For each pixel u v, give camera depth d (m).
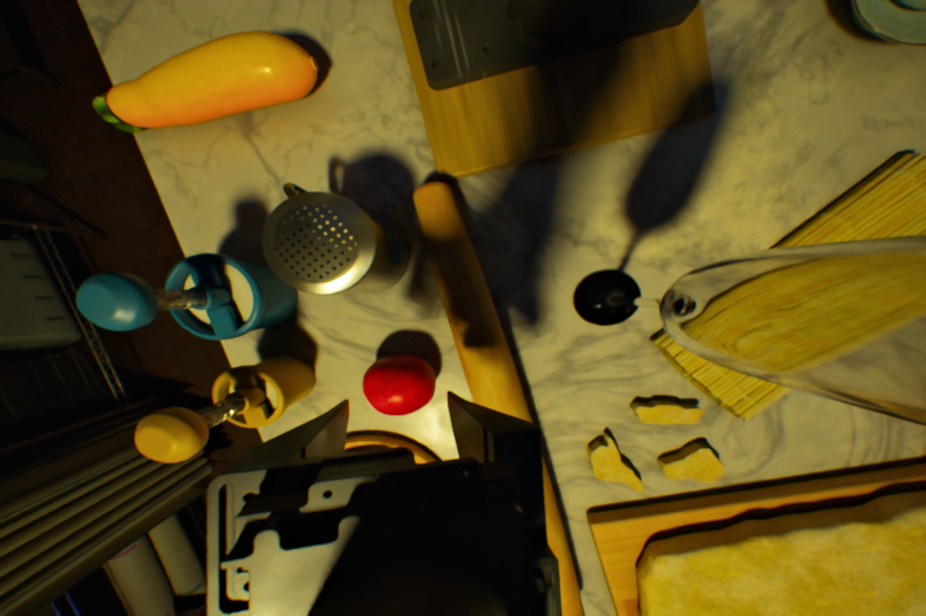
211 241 0.265
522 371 0.261
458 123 0.223
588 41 0.201
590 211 0.236
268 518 0.073
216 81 0.204
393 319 0.263
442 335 0.262
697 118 0.214
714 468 0.250
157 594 1.071
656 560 0.244
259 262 0.265
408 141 0.239
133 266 1.244
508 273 0.249
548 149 0.221
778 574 0.230
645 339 0.249
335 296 0.264
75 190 1.211
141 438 0.162
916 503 0.222
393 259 0.203
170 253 1.222
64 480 0.784
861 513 0.230
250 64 0.197
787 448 0.254
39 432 1.195
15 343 0.977
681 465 0.252
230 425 1.330
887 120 0.211
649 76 0.209
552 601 0.100
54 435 0.935
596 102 0.214
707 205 0.228
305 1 0.229
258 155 0.250
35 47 1.134
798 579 0.231
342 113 0.239
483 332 0.215
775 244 0.229
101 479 0.850
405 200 0.246
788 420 0.250
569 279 0.246
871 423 0.245
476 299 0.213
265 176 0.252
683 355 0.239
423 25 0.206
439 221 0.208
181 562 1.156
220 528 0.081
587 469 0.271
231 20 0.235
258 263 0.247
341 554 0.071
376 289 0.231
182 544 1.176
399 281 0.257
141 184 1.185
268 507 0.075
